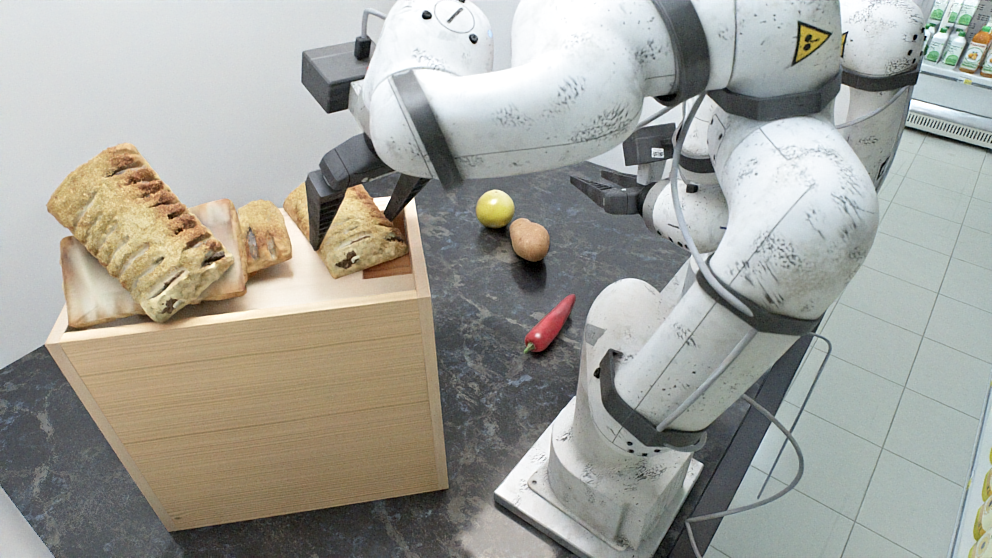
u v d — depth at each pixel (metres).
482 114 0.359
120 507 0.713
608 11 0.364
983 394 1.962
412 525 0.696
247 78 1.029
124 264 0.506
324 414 0.612
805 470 1.760
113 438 0.581
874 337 2.170
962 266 2.476
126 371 0.533
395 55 0.384
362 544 0.679
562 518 0.682
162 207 0.515
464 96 0.359
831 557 1.561
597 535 0.662
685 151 0.679
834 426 1.877
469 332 0.935
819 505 1.674
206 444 0.610
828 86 0.376
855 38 0.576
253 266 0.582
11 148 0.790
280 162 1.151
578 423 0.635
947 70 3.170
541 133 0.365
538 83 0.352
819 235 0.335
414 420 0.643
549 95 0.352
